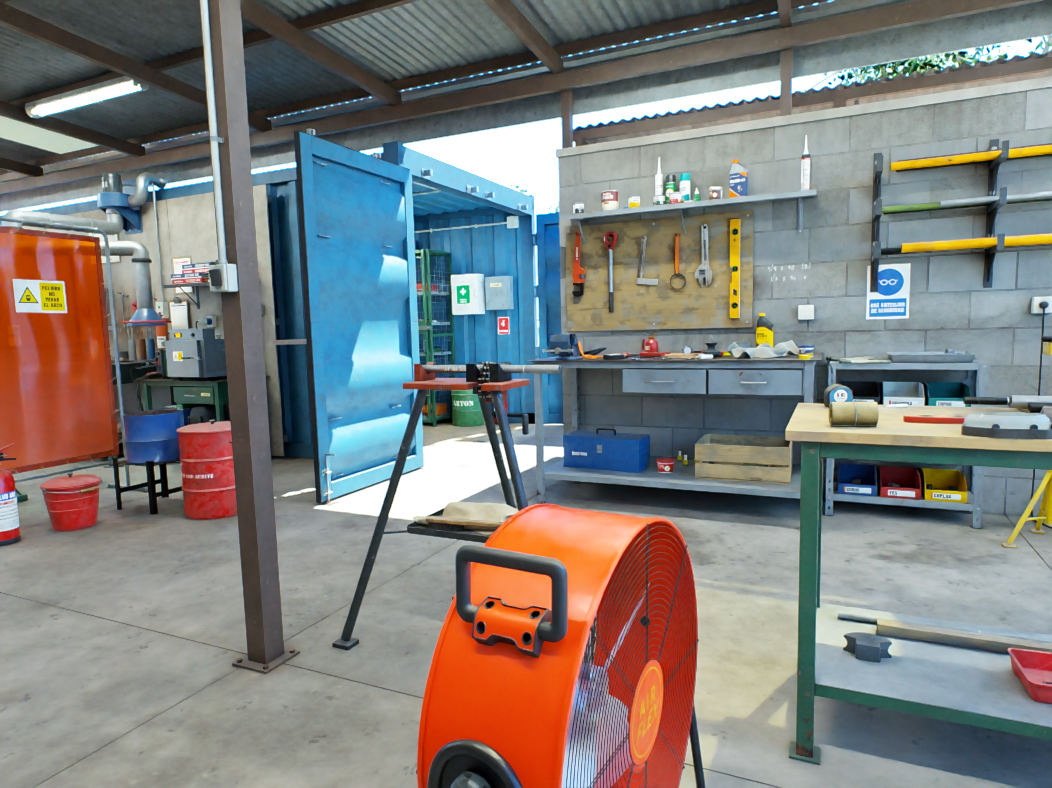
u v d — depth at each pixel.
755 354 3.572
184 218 5.924
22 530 3.815
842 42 3.827
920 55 3.677
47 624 2.546
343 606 2.640
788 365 3.379
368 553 2.265
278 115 5.383
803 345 3.584
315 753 1.722
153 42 4.318
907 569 2.870
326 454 4.195
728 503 3.987
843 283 3.830
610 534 1.072
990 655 1.732
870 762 1.630
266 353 5.684
